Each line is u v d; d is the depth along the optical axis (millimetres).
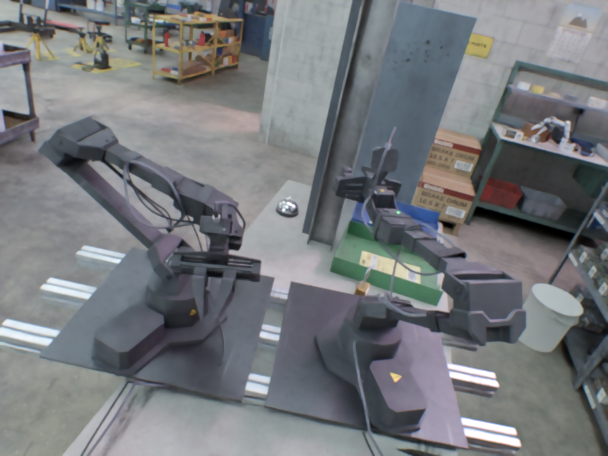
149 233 814
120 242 2840
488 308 544
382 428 743
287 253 1264
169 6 10964
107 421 715
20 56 3430
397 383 777
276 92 4722
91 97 5362
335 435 773
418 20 1366
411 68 1438
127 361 740
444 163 4051
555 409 2264
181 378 763
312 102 4666
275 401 758
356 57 1068
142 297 911
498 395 2279
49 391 1819
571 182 4326
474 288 538
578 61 3829
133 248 1069
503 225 4268
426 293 1161
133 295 911
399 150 1577
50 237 2744
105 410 731
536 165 4343
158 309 835
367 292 1118
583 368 2396
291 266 1210
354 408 776
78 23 9955
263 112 4870
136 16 12776
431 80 1438
